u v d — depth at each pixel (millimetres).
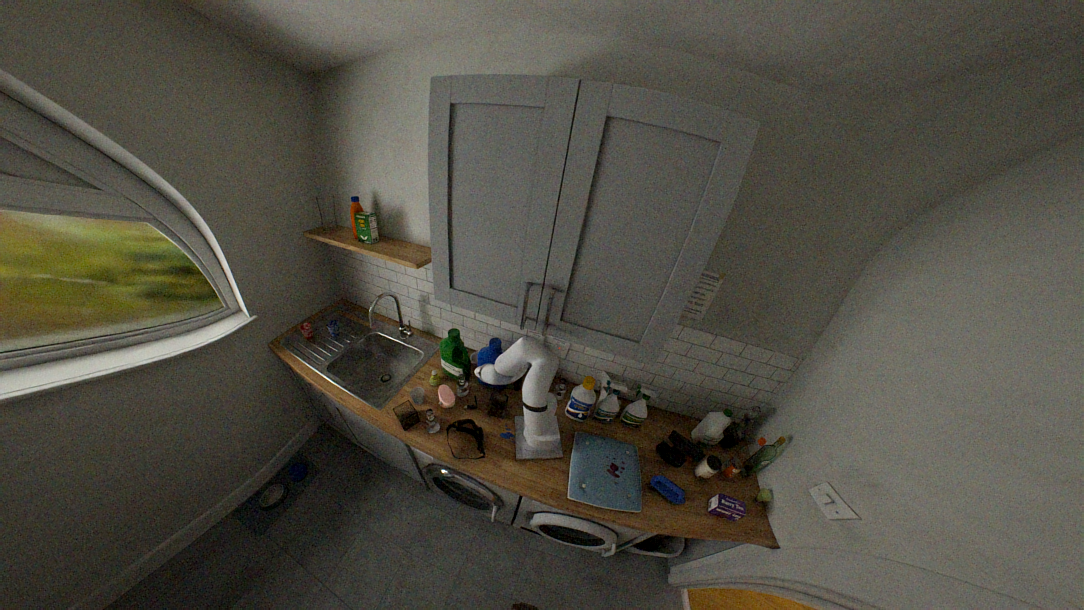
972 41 385
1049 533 389
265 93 743
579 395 1031
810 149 559
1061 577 386
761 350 919
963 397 434
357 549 959
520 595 953
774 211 693
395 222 1167
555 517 948
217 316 872
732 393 1057
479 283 786
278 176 946
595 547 1018
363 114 937
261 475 1043
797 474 677
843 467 544
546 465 911
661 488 832
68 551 727
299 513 1003
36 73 534
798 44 378
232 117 688
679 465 893
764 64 460
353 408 954
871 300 594
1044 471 392
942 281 482
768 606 961
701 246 540
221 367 832
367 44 667
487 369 897
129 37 577
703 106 410
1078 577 382
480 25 606
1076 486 383
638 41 583
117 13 571
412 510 1274
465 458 876
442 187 658
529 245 667
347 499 1196
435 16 530
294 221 1135
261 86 728
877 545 476
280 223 1050
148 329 727
